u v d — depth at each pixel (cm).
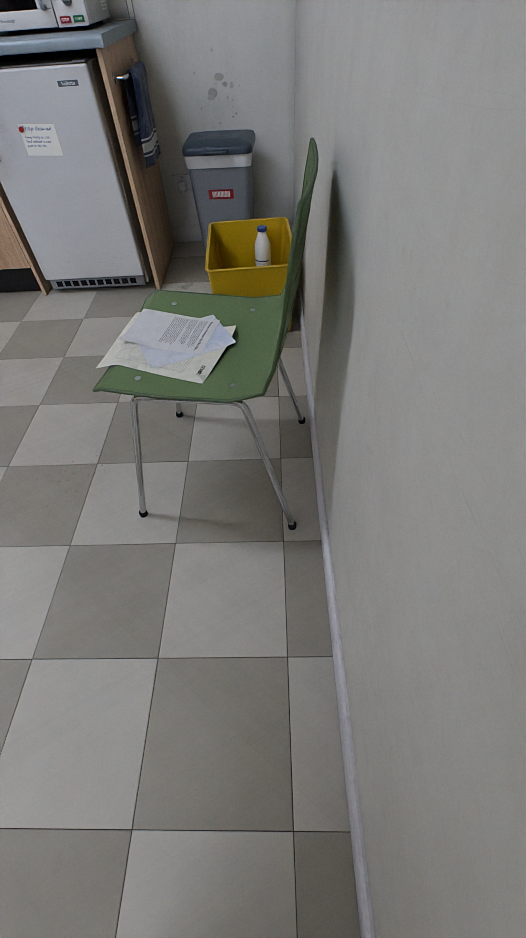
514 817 23.3
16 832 78.3
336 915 69.4
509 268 22.3
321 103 98.4
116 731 88.0
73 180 171.7
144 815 78.9
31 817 79.6
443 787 33.8
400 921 48.2
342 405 79.8
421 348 36.0
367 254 55.4
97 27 156.9
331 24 80.2
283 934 68.4
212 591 106.7
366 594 62.3
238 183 194.4
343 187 72.1
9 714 91.1
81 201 177.7
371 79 50.6
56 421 151.0
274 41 180.5
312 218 127.4
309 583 106.6
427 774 37.5
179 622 102.0
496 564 24.5
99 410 153.6
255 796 79.9
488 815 26.3
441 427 32.1
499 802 24.9
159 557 113.7
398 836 48.0
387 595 49.9
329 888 71.4
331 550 103.4
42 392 162.2
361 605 66.4
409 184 37.9
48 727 89.1
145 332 100.6
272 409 149.0
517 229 21.5
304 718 87.7
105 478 132.6
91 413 152.8
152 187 199.8
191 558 112.9
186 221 236.7
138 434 99.2
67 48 140.5
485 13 24.0
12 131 159.2
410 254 38.2
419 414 37.0
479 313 25.7
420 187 35.2
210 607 104.0
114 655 97.9
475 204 25.8
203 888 72.3
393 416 45.2
